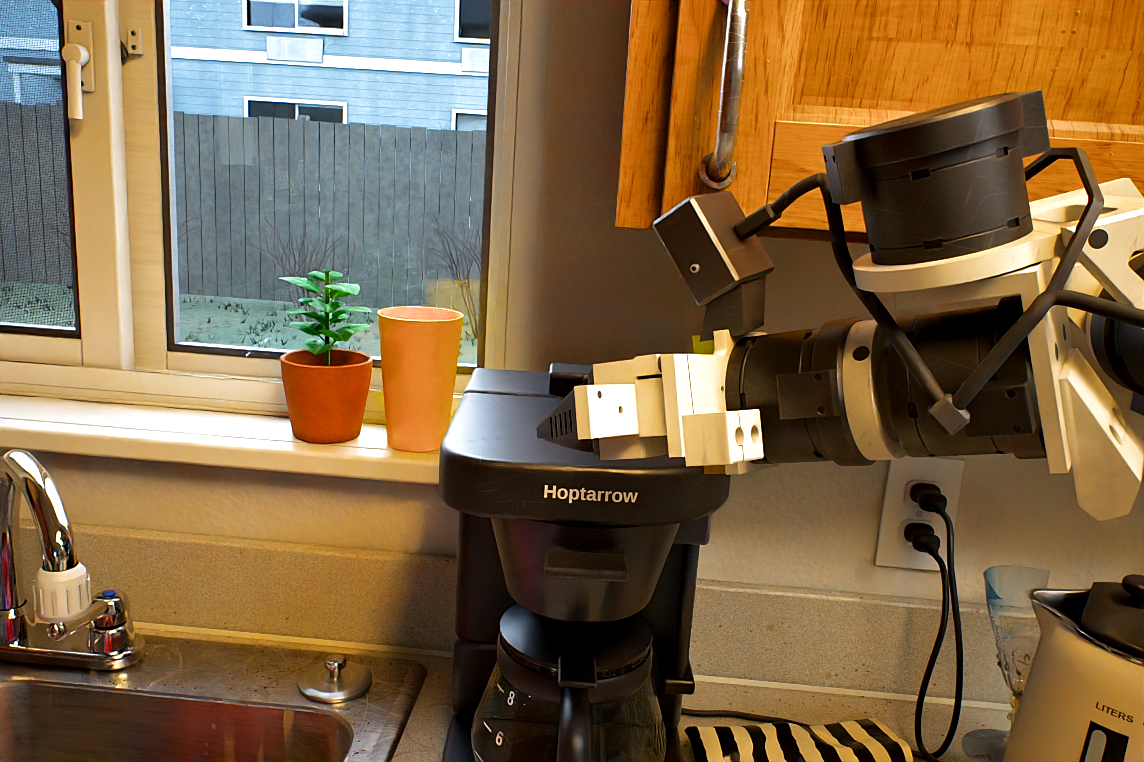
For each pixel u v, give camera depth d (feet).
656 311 2.916
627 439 1.268
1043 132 1.117
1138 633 2.008
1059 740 2.094
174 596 3.182
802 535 3.044
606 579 1.820
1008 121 1.063
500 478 1.835
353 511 3.140
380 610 3.138
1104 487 1.120
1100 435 1.103
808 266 2.851
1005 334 1.061
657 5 1.747
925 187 1.083
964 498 2.977
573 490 1.839
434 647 3.154
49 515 2.362
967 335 1.150
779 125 1.716
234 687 2.877
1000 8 1.649
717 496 1.949
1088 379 1.158
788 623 3.042
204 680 2.904
